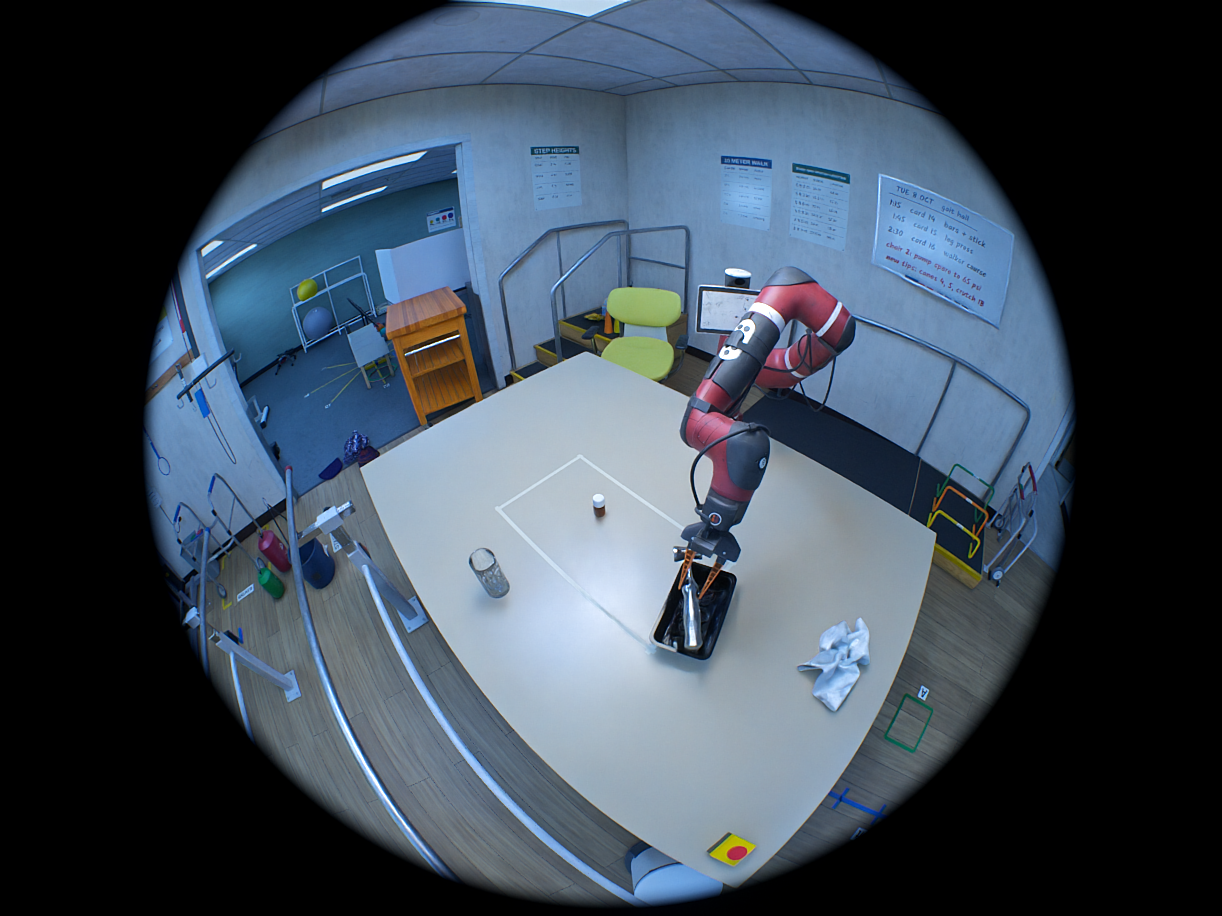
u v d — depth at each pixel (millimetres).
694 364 3431
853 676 603
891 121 1017
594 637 802
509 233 2531
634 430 1421
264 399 3681
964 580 1320
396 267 2615
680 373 3298
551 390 1673
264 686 932
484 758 1009
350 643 1350
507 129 1966
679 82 1841
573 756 560
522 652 767
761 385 1095
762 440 589
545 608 866
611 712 648
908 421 2115
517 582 927
